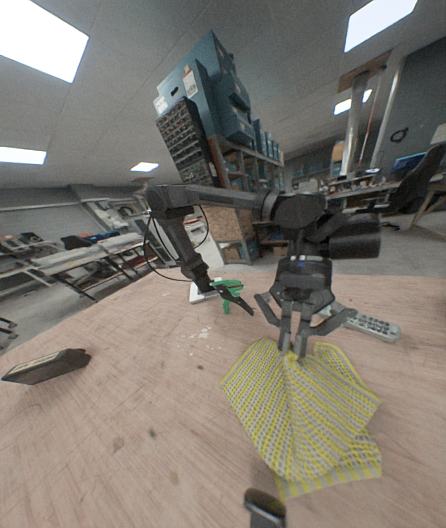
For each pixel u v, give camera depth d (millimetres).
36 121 1770
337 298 385
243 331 351
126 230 5194
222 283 316
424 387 200
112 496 172
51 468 205
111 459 200
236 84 1139
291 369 159
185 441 201
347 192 2943
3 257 3394
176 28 1200
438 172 2480
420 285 366
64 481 191
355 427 159
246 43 1437
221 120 1280
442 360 223
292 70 1889
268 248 2805
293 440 172
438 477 142
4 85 1321
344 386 184
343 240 172
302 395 154
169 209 290
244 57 1571
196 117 1147
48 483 192
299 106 2750
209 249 3686
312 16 1336
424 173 1715
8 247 3288
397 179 2956
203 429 208
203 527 144
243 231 1930
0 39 1033
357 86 2342
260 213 197
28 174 2954
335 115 3486
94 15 1027
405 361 231
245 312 409
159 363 320
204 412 226
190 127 1141
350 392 182
